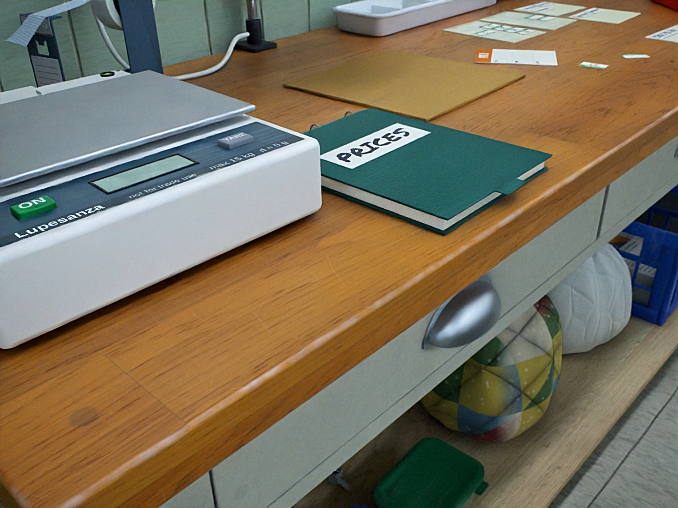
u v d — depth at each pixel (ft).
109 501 0.974
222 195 1.403
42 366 1.182
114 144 1.447
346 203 1.720
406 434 4.296
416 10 3.433
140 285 1.336
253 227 1.498
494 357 3.848
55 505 0.922
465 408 4.043
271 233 1.590
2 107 1.694
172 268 1.378
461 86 2.542
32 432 1.044
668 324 5.237
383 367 1.649
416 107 2.337
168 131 1.517
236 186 1.421
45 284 1.190
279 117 2.319
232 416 1.113
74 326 1.284
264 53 3.115
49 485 0.953
